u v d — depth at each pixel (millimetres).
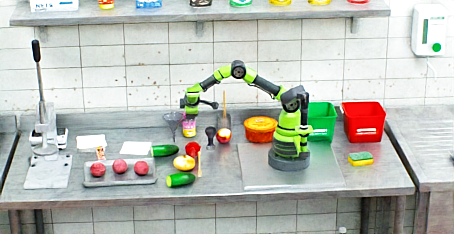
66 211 4400
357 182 3715
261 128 4049
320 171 3771
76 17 3736
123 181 3686
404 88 4262
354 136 4040
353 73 4215
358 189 3665
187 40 4098
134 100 4195
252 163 3845
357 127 4019
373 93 4262
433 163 3880
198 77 4172
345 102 4145
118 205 3619
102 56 4100
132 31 4064
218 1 3923
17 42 4046
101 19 3746
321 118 3996
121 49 4093
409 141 4092
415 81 4252
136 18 3754
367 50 4175
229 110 4224
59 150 4012
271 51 4146
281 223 4506
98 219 4429
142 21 3763
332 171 3770
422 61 4214
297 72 4195
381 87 4252
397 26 4138
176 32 4080
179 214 4447
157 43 4094
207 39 4103
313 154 3920
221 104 4232
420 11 4019
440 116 4319
